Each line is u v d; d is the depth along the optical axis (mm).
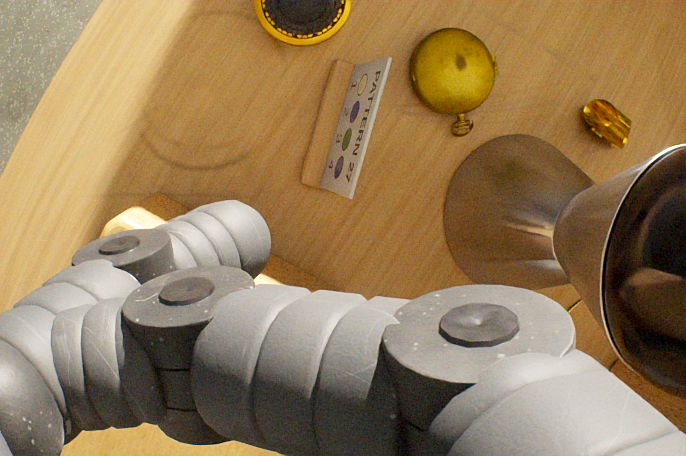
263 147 316
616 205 186
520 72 336
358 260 333
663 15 350
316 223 326
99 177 302
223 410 58
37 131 291
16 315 63
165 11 296
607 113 340
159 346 61
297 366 54
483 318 52
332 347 54
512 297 56
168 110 304
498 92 335
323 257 330
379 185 330
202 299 65
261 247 101
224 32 304
